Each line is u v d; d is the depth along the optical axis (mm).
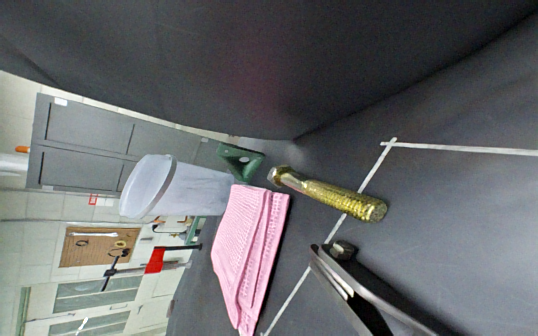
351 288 77
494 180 63
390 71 83
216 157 1387
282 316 133
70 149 1006
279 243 167
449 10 55
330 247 105
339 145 139
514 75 67
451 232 68
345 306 74
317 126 162
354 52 69
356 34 61
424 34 63
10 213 1327
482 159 67
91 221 1580
